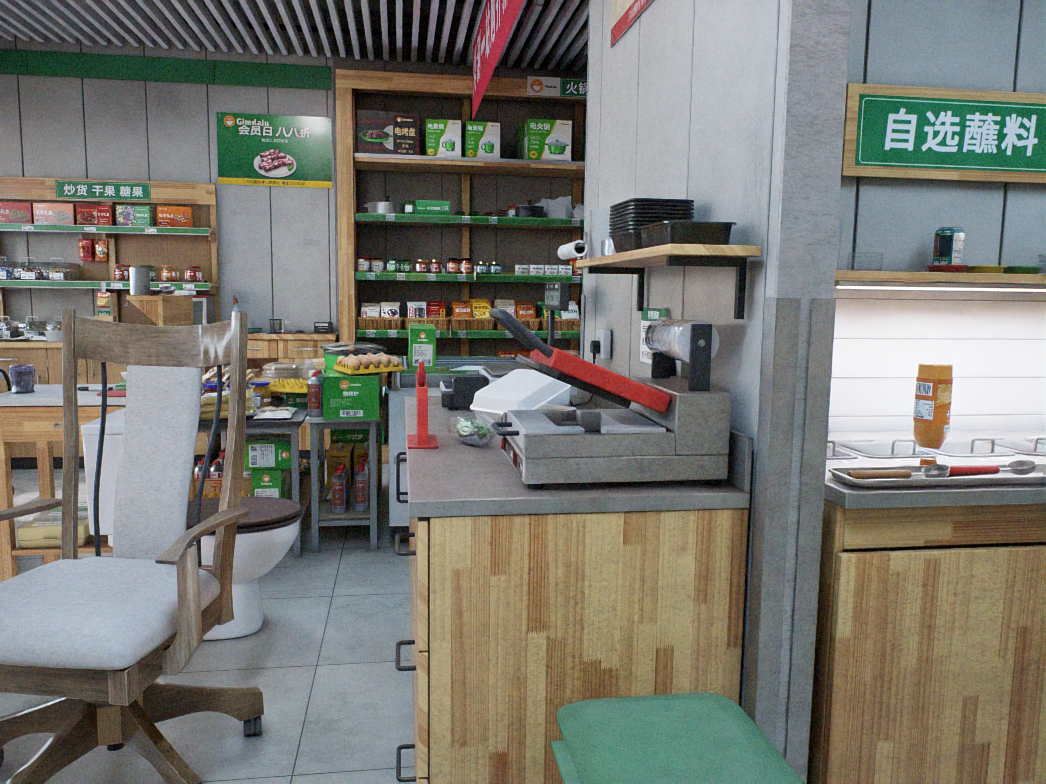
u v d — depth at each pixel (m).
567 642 1.435
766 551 1.415
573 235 6.103
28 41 5.439
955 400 2.089
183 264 5.730
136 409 2.113
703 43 1.693
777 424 1.389
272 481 3.678
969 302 2.061
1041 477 1.484
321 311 5.939
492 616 1.409
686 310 1.801
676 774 1.120
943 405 1.582
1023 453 1.782
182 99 5.624
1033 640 1.525
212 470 3.901
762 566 1.418
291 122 5.741
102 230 5.427
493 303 6.117
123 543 2.071
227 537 2.028
